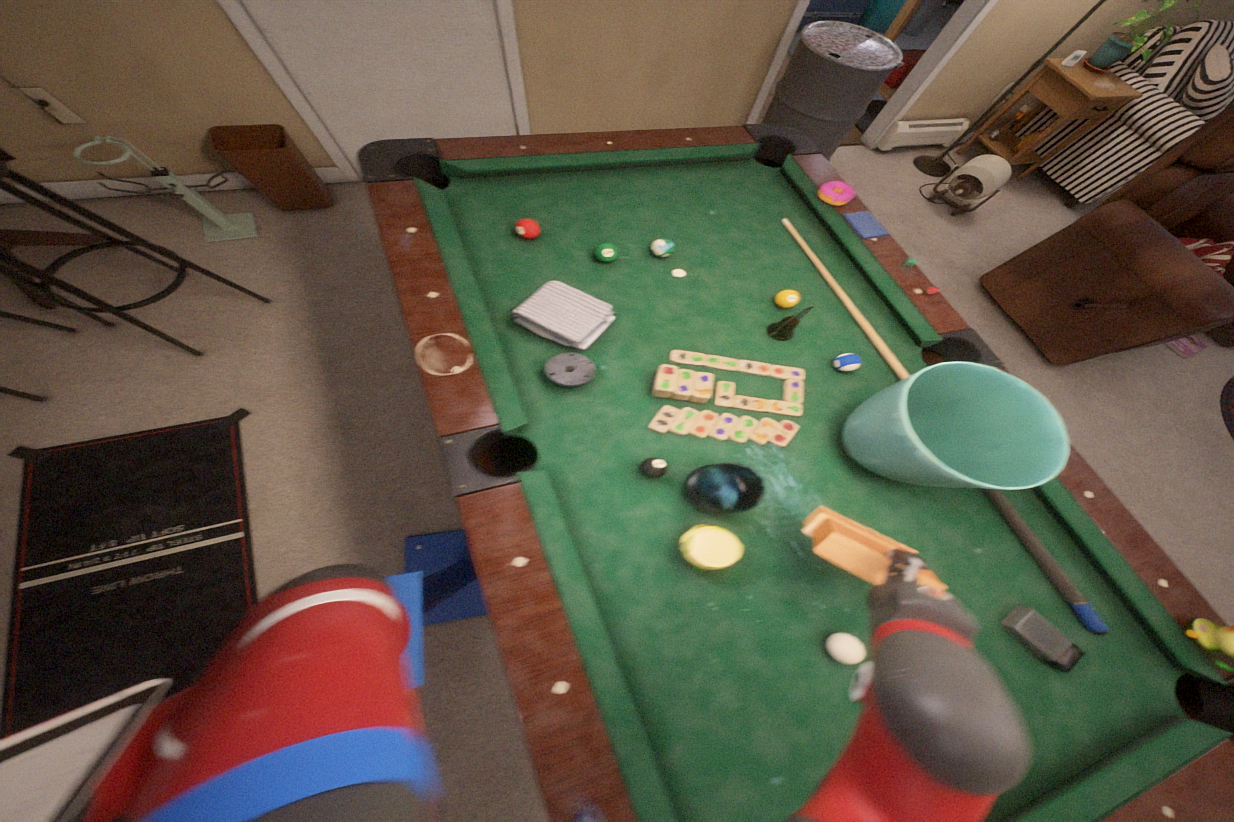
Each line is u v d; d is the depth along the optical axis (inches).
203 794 5.65
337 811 5.47
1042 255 74.13
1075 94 84.17
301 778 5.84
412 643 25.99
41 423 51.72
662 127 81.28
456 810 42.18
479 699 46.23
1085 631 29.43
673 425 31.25
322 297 64.54
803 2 64.80
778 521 29.68
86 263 61.47
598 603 25.86
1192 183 60.72
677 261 38.89
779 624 26.81
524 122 72.43
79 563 46.23
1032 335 80.21
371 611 12.00
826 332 37.77
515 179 40.46
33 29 46.74
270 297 63.30
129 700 11.36
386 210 34.54
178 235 65.60
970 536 31.27
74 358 55.54
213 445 53.26
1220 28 81.21
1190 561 66.29
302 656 9.04
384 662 9.49
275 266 65.68
